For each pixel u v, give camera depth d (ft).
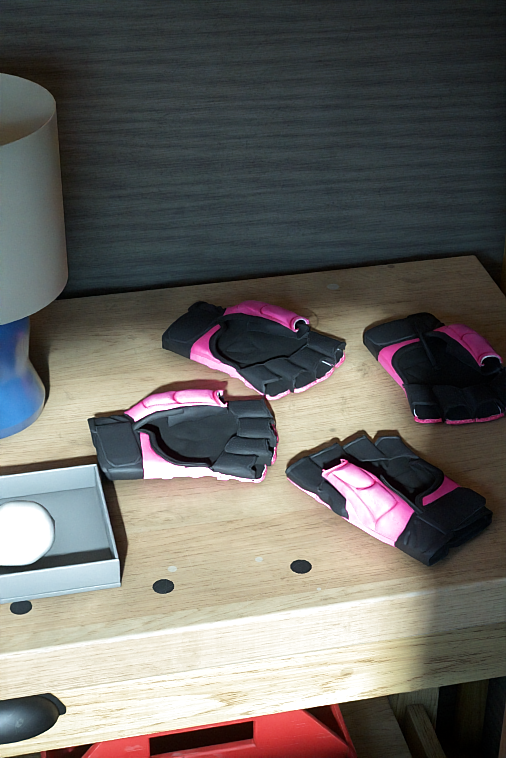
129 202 5.506
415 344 5.086
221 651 4.116
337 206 5.706
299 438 4.781
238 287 5.592
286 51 5.324
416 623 4.222
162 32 5.187
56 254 4.515
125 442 4.602
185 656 4.096
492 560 4.281
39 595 4.133
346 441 4.768
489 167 5.761
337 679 4.536
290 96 5.420
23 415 4.791
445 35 5.426
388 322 5.219
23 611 4.096
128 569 4.245
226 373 5.099
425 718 6.523
